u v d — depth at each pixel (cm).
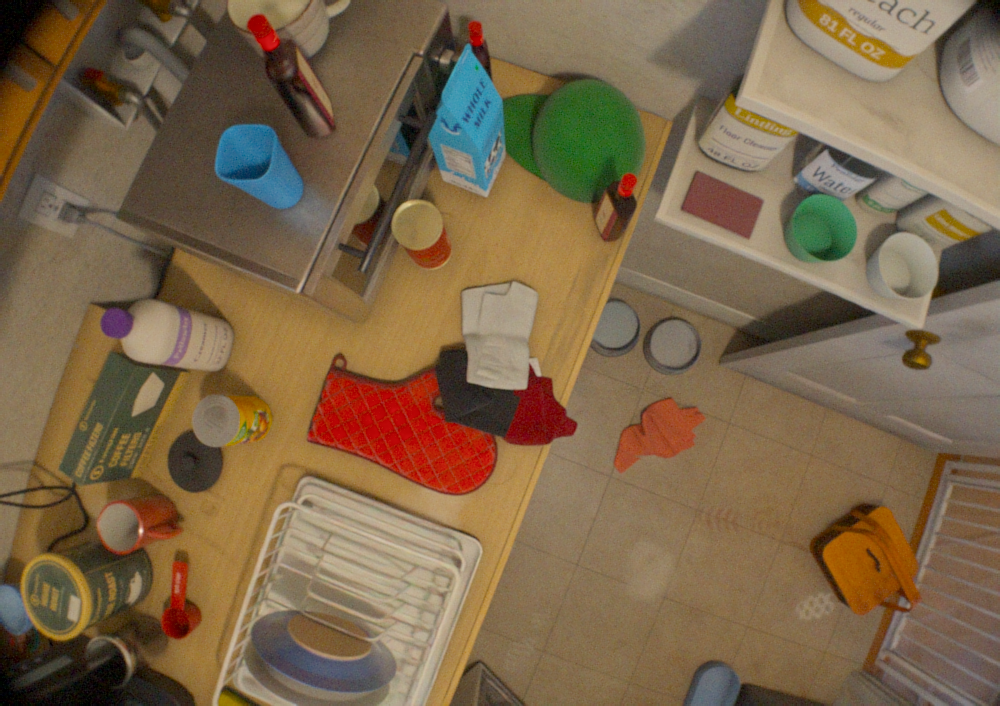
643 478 181.7
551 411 81.5
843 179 69.7
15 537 81.5
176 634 77.7
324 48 62.4
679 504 181.0
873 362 119.0
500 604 178.7
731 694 172.3
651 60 76.6
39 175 65.7
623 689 176.2
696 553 179.7
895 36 39.4
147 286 97.9
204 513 81.8
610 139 76.7
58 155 68.0
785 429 182.7
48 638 79.5
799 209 75.5
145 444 79.8
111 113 71.1
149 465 82.4
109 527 74.2
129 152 81.2
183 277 84.8
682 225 78.0
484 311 82.3
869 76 45.2
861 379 134.2
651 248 149.3
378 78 62.0
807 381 159.7
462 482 79.3
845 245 74.3
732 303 167.4
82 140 71.2
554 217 85.1
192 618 77.6
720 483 181.4
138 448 78.4
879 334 100.0
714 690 175.6
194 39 83.9
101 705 75.2
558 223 85.1
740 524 180.3
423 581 76.9
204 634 80.3
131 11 68.5
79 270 80.3
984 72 39.7
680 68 75.8
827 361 130.6
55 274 75.7
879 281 73.6
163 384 77.8
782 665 176.3
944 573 162.9
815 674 175.9
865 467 181.5
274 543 81.4
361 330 83.9
